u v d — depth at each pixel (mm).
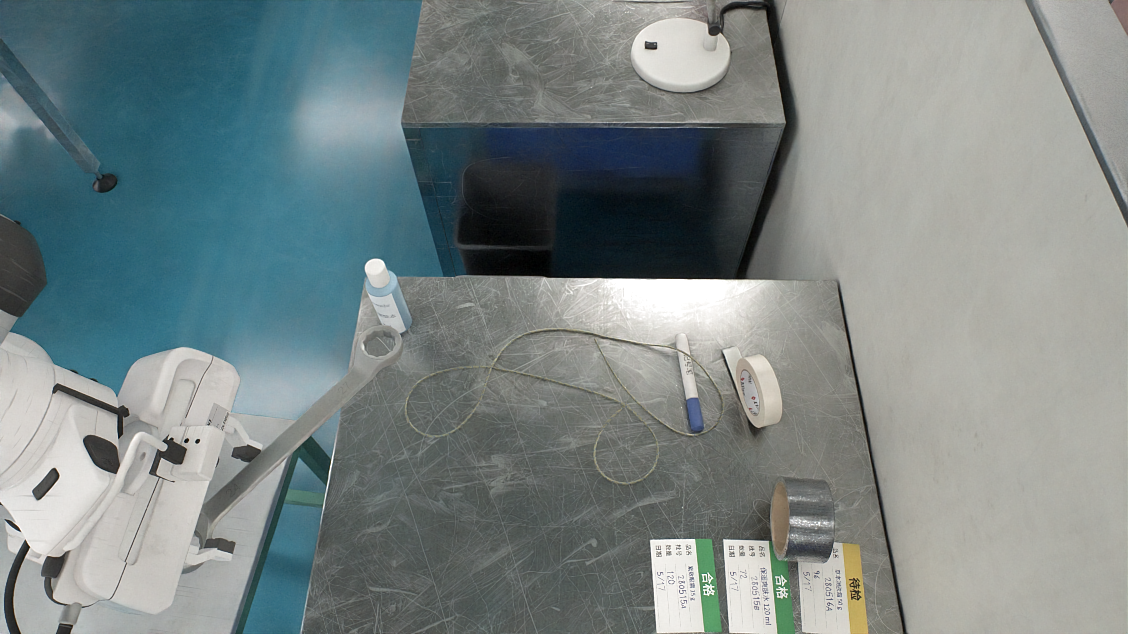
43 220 2196
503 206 1475
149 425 557
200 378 602
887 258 911
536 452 957
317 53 2534
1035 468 608
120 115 2409
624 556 888
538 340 1039
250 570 1070
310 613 864
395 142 2318
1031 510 613
